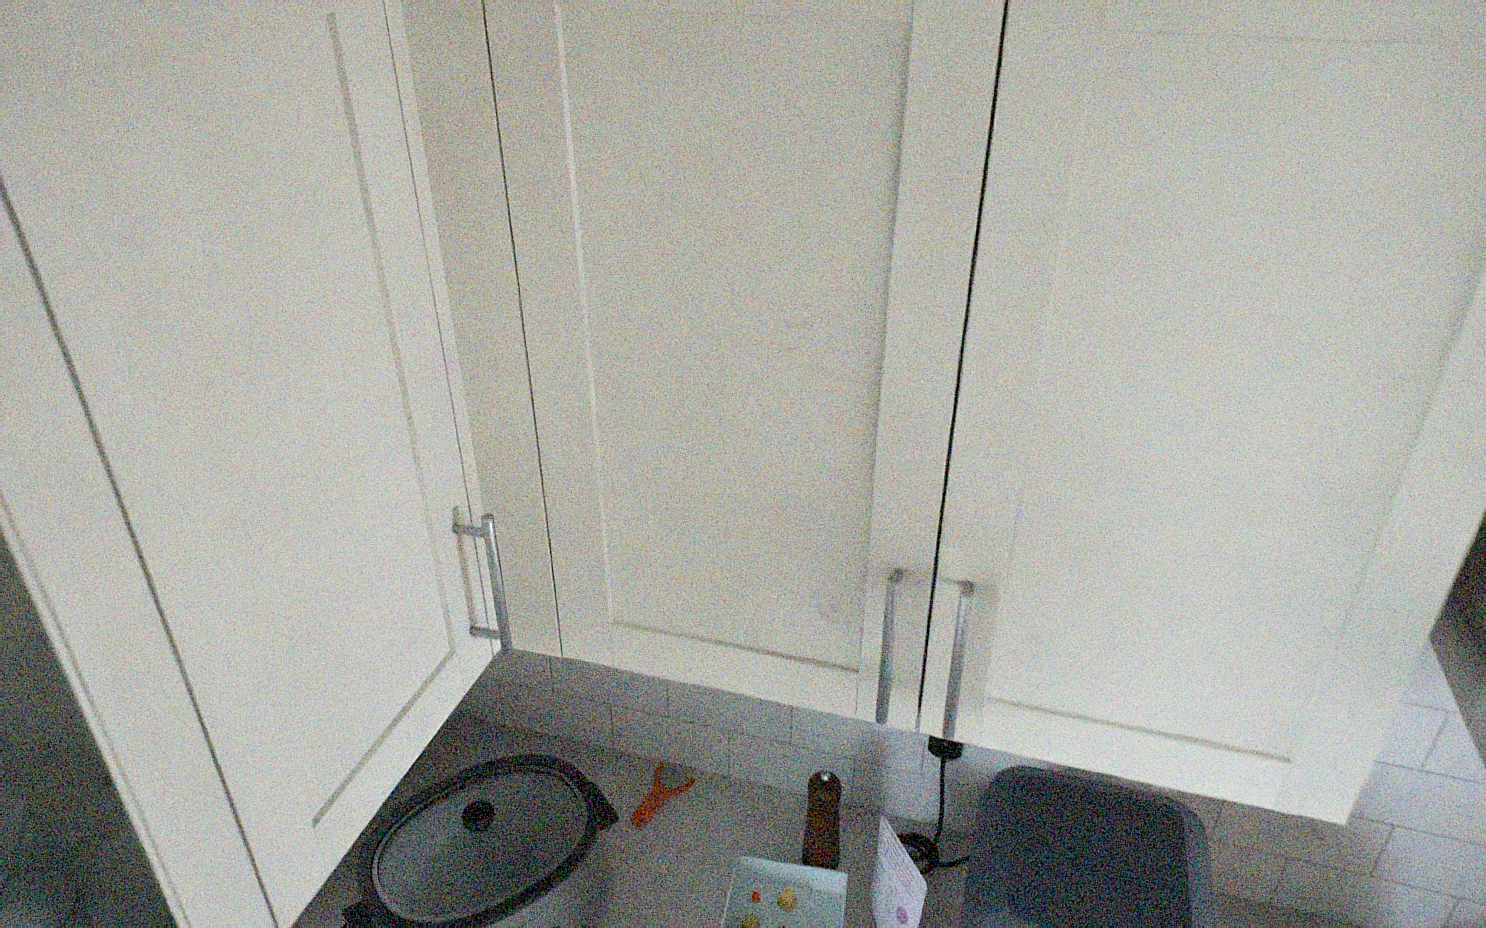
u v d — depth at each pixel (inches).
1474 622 32.78
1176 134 27.63
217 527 27.55
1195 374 30.68
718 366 35.20
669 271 33.93
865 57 28.90
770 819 62.35
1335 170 26.97
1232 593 33.93
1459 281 27.44
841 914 56.76
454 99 32.77
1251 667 35.11
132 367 24.16
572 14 30.67
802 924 56.26
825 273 32.39
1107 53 27.14
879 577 37.32
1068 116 27.87
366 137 31.07
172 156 24.74
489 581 42.81
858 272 32.07
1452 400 28.68
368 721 36.41
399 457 35.73
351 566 34.04
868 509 36.36
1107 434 32.40
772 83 29.98
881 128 29.72
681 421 36.78
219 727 28.78
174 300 25.44
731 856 60.10
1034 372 31.73
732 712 62.27
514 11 30.80
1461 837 51.73
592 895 54.78
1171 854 45.79
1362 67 25.69
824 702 41.20
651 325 35.16
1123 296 30.14
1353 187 27.05
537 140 32.64
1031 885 44.40
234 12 25.52
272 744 31.09
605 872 59.19
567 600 42.49
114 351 23.62
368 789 36.52
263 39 26.97
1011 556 35.64
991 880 45.00
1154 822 47.27
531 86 31.81
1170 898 43.88
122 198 23.58
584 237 34.22
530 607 43.32
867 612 38.29
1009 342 31.47
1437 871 53.17
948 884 58.58
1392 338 28.62
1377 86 25.80
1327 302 28.64
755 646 41.20
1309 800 36.77
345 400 32.43
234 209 26.88
